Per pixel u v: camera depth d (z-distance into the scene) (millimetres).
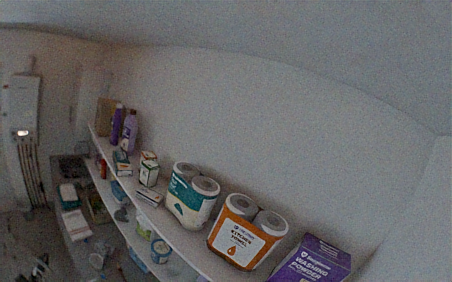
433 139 216
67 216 865
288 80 498
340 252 331
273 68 524
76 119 1136
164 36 641
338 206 405
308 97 466
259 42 403
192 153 718
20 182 930
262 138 550
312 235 404
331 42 235
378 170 341
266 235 381
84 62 1393
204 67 683
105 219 1064
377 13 101
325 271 292
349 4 121
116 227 1095
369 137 362
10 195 743
